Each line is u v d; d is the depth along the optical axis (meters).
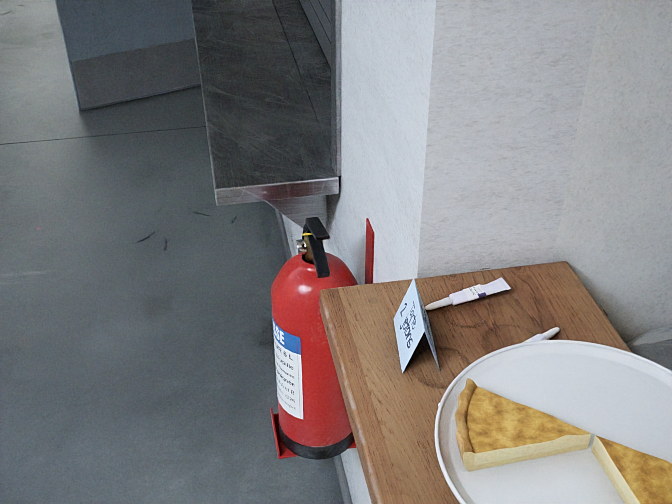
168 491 2.170
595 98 1.013
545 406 0.774
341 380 0.979
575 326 1.033
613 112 1.030
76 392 2.473
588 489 0.695
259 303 2.819
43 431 2.346
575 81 0.994
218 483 2.190
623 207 1.123
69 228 3.212
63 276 2.954
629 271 1.195
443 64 0.949
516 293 1.089
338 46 1.500
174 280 2.930
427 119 0.989
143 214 3.292
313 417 1.546
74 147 3.767
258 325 2.723
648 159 1.083
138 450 2.286
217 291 2.876
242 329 2.707
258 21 2.419
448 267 1.128
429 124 0.992
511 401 0.752
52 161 3.659
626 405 0.775
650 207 1.132
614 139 1.054
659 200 1.127
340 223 1.741
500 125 1.011
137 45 4.032
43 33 4.981
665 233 1.165
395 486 0.831
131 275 2.956
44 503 2.141
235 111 1.918
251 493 2.163
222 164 1.710
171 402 2.436
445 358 0.987
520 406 0.746
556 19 0.942
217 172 1.682
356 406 0.923
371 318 1.049
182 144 3.784
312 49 2.234
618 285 1.208
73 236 3.165
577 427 0.725
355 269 1.618
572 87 0.998
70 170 3.591
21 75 4.456
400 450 0.870
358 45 1.348
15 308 2.806
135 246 3.107
